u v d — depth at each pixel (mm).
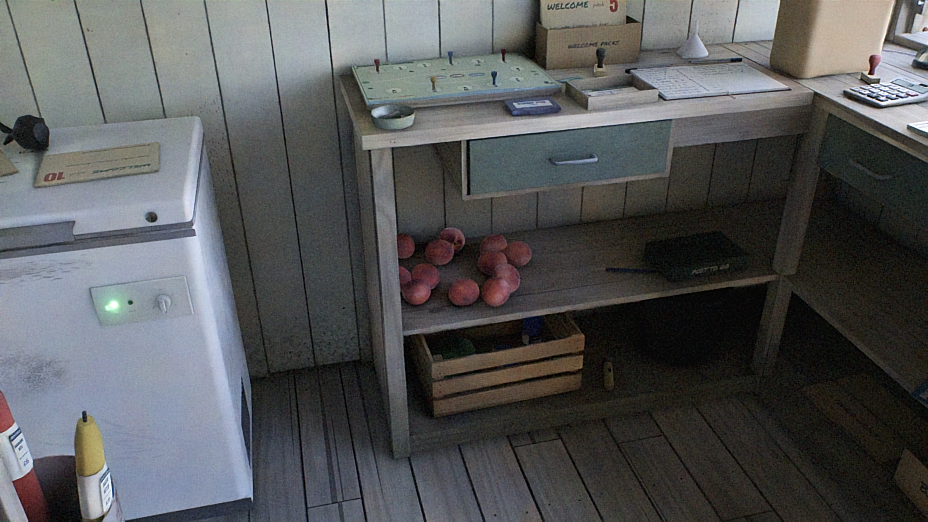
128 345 1572
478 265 2071
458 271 2096
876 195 1658
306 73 1935
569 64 1967
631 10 2052
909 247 2183
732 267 2061
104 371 1587
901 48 2085
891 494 1835
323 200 2110
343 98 1986
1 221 1392
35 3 1722
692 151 2309
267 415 2205
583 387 2191
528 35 2021
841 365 2260
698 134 1785
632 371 2250
